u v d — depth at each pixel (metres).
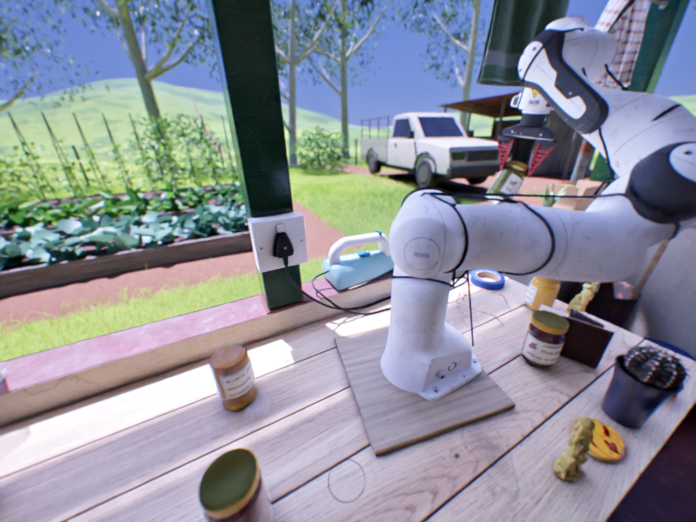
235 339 0.685
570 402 0.535
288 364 0.637
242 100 0.511
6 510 0.393
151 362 0.606
